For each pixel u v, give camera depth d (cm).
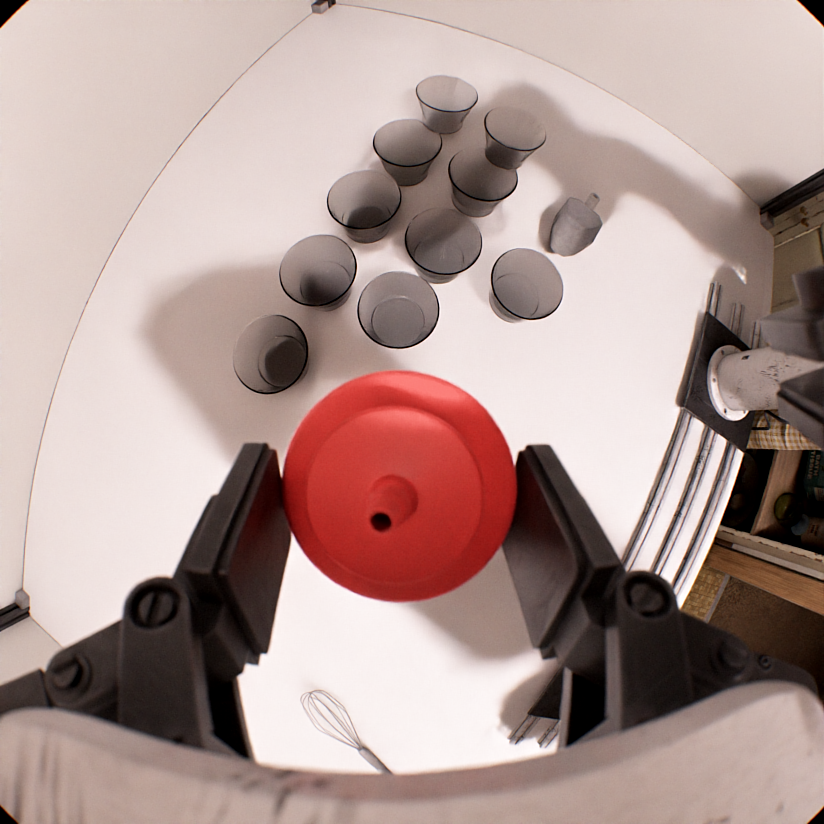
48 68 17.4
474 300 52.0
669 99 47.2
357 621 50.4
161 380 49.8
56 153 27.9
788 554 72.7
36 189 28.2
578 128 53.7
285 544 9.1
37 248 33.6
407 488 7.2
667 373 53.2
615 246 53.3
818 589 71.2
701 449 52.4
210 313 50.4
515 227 52.5
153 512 49.4
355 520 7.6
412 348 51.5
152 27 26.5
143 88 34.3
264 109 51.3
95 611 48.2
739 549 120.2
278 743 49.2
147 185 49.2
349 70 52.1
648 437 52.8
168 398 49.9
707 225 54.5
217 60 43.1
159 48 30.9
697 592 134.8
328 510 7.7
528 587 7.8
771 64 24.3
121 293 49.7
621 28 37.5
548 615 6.6
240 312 50.6
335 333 51.1
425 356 51.6
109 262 49.6
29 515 47.8
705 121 46.5
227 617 5.5
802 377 5.5
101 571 48.5
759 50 23.6
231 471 7.3
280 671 49.7
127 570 48.8
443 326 51.7
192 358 50.1
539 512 7.6
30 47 12.6
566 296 52.6
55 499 48.3
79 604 48.0
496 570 51.4
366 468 7.7
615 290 53.1
